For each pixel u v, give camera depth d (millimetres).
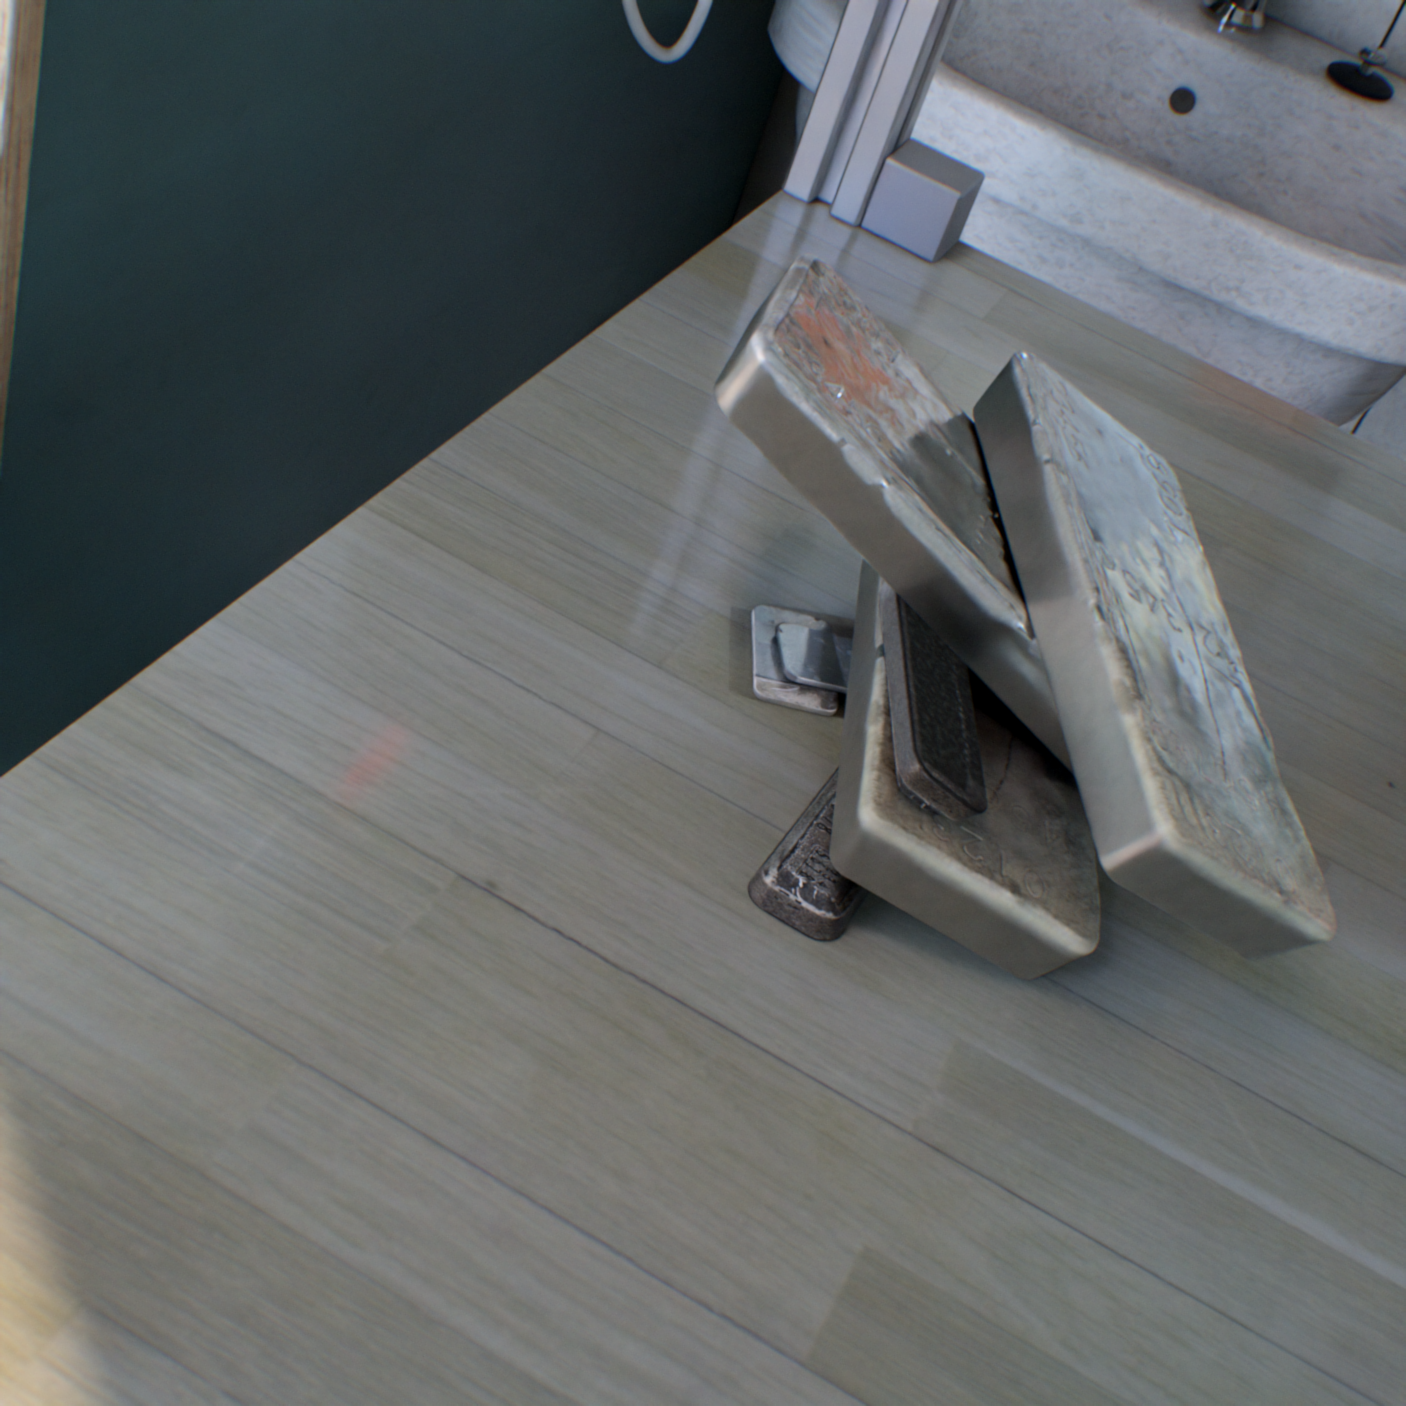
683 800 621
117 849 541
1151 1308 527
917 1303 507
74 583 1003
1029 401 640
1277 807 596
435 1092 512
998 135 1203
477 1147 503
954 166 949
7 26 745
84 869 533
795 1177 525
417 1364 455
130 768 564
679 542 722
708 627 690
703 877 598
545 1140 511
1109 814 553
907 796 581
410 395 1278
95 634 1050
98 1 788
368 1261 471
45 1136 470
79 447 942
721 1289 493
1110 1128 571
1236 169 1440
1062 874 599
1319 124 1405
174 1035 502
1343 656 795
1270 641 788
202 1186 473
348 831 570
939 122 1216
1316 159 1414
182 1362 439
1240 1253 550
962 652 621
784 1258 505
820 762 654
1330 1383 526
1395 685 791
